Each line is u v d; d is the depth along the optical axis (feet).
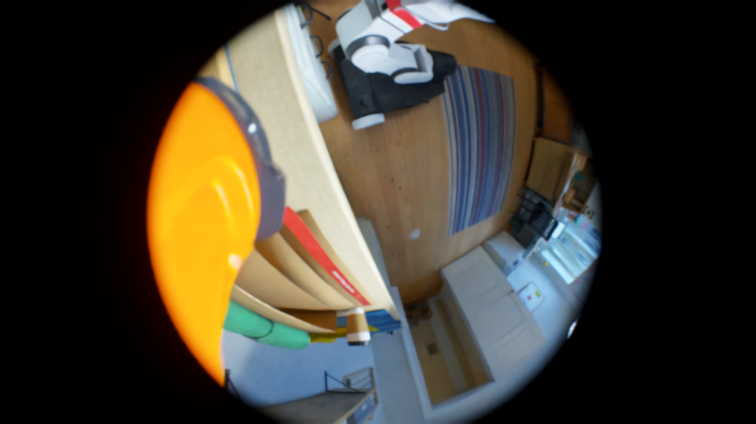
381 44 0.580
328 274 0.663
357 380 2.207
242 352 0.597
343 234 0.526
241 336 0.725
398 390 2.647
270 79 0.180
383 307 1.161
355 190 3.456
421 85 1.751
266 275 0.620
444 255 6.155
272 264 0.563
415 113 2.519
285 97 0.226
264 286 0.695
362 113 1.894
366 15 0.302
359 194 3.541
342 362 2.238
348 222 0.496
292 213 0.404
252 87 0.173
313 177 0.378
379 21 0.332
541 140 2.454
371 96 1.736
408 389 2.604
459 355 5.443
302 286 0.715
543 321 2.099
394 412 1.767
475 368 3.632
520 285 4.232
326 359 1.849
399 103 1.955
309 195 0.408
